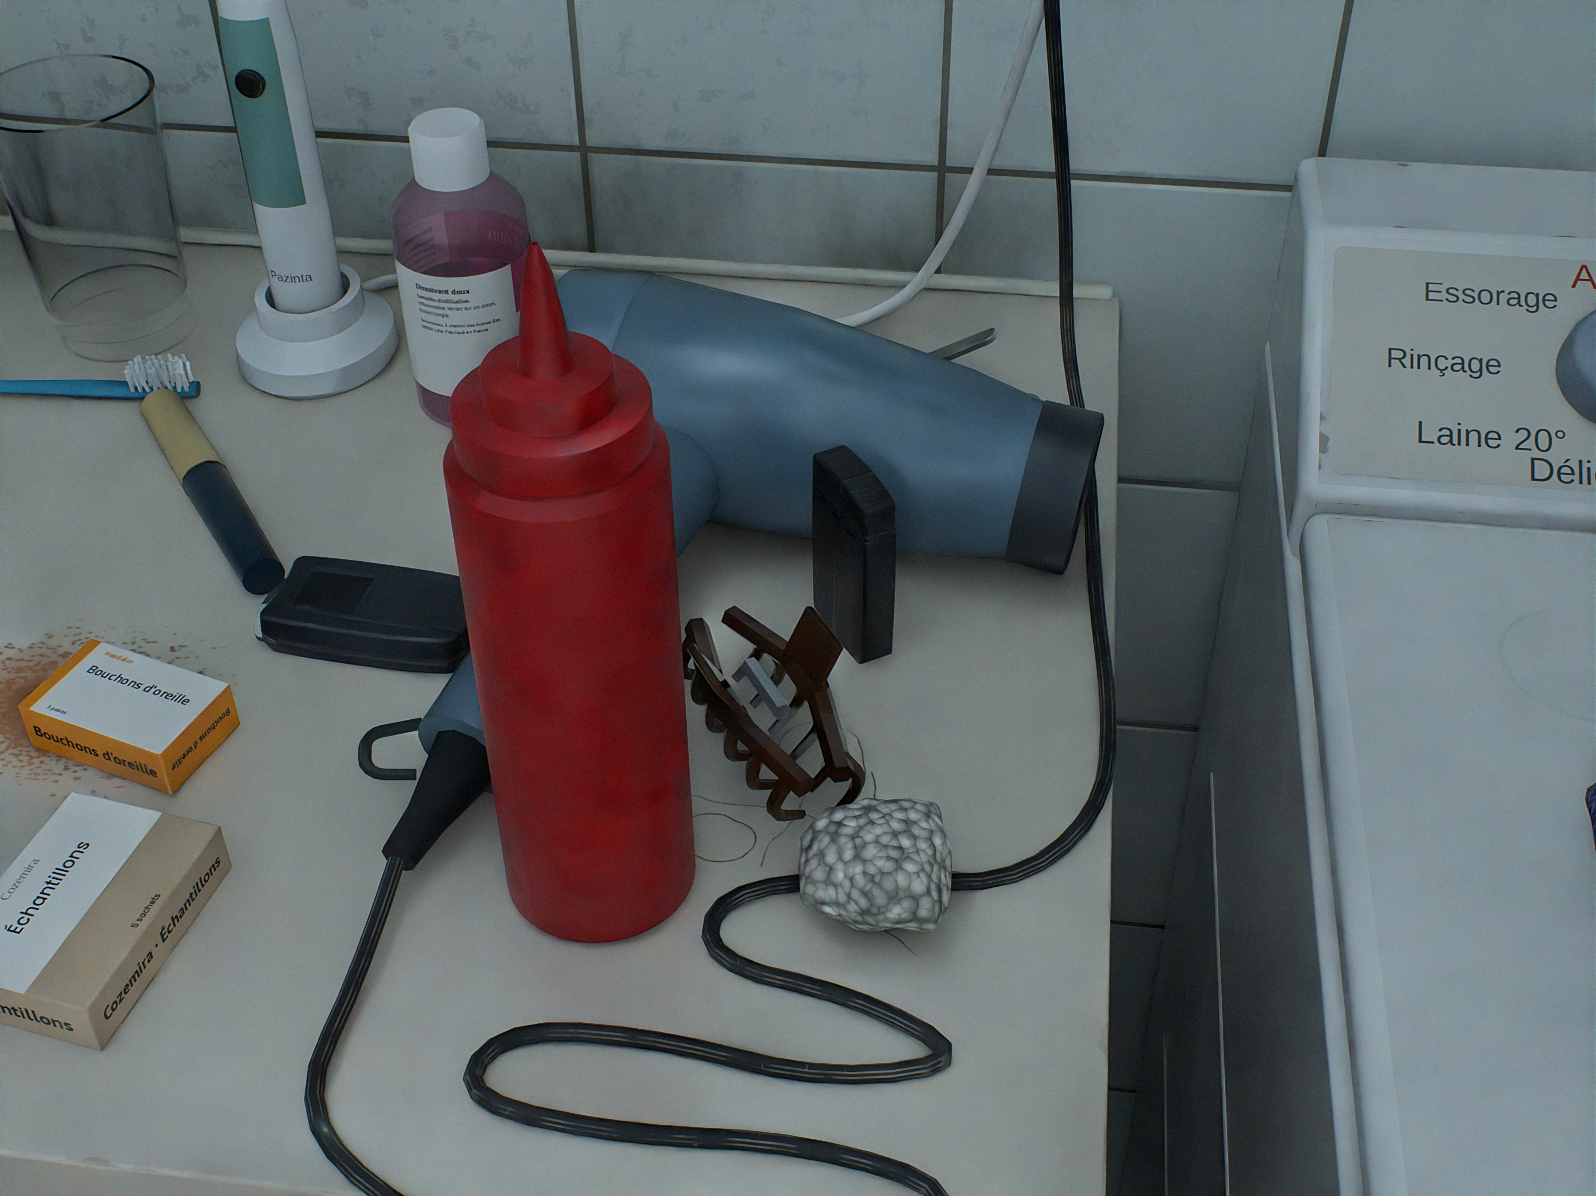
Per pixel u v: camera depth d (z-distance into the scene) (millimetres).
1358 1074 475
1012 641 648
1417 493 644
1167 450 864
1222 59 746
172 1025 529
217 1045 523
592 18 770
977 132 779
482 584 469
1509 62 731
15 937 530
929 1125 502
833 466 613
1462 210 687
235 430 747
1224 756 800
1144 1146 1004
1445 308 664
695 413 644
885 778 599
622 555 462
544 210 829
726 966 539
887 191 801
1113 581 672
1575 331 642
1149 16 739
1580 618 596
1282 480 691
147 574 680
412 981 540
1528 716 562
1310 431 655
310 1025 528
